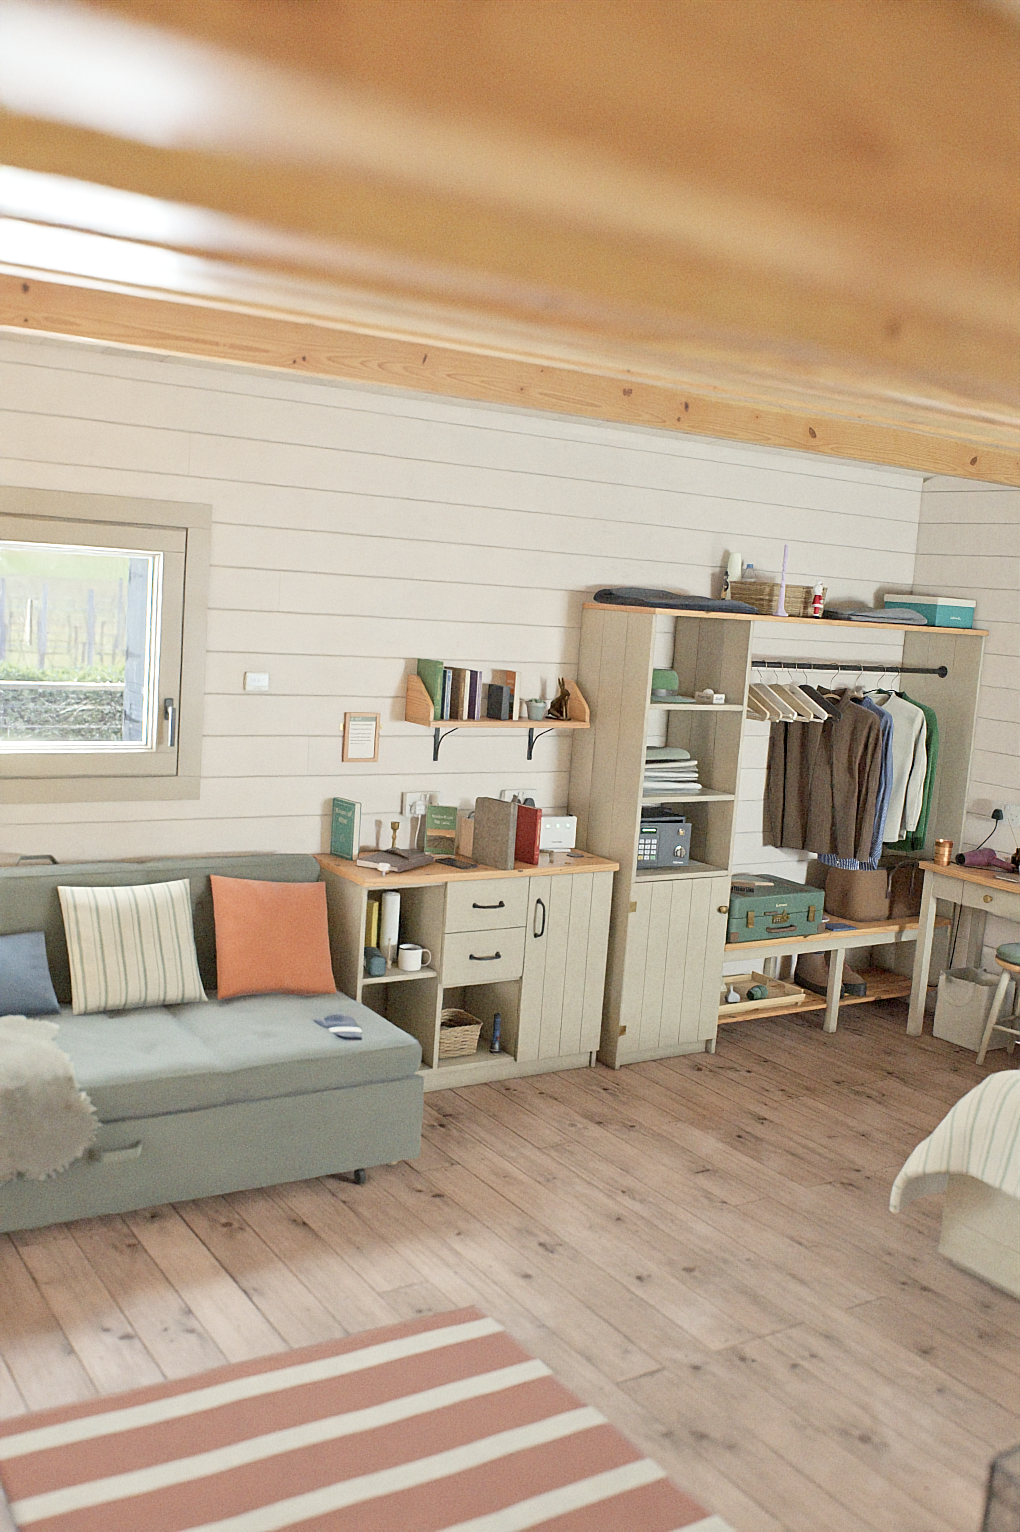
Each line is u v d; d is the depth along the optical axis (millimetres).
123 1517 2568
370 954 4756
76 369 4244
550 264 1149
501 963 4950
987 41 621
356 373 4056
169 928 4275
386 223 1064
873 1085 5282
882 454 5275
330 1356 3164
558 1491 2742
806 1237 3958
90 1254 3568
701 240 613
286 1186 4059
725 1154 4524
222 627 4625
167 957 4235
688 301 1231
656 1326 3415
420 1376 3116
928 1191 3885
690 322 1246
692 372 2673
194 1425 2871
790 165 569
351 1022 4224
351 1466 2775
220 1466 2743
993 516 6020
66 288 3578
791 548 5961
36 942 4130
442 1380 3106
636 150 527
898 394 2159
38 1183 3553
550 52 500
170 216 990
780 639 6007
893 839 6024
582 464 5311
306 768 4870
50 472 4247
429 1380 3102
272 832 4835
